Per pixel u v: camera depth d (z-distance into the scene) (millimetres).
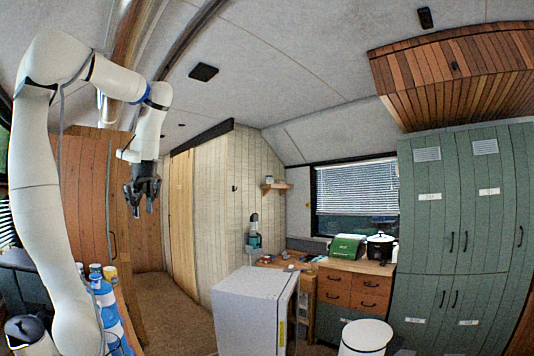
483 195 701
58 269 164
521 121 599
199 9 595
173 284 2644
